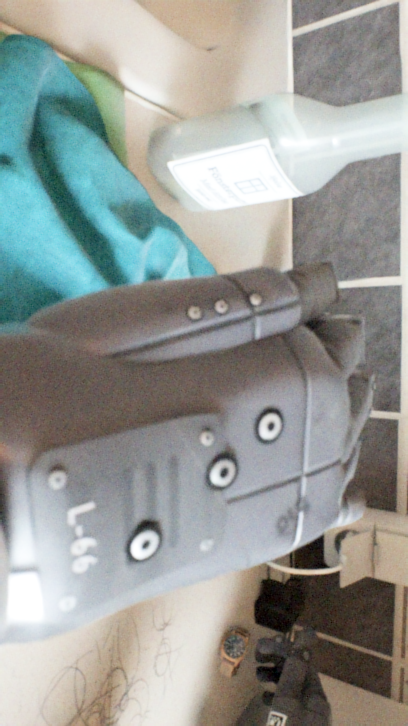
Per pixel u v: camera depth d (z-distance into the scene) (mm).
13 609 82
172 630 413
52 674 303
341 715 561
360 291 559
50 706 302
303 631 450
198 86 412
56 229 252
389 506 565
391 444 557
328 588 617
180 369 99
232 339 106
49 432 80
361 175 545
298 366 110
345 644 612
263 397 104
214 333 103
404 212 525
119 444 86
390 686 584
